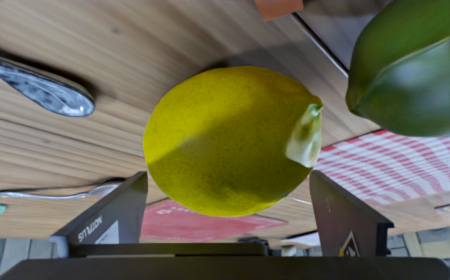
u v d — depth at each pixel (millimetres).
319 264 69
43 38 135
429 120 113
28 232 463
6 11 123
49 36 135
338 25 144
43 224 429
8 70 142
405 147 286
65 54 145
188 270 67
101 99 179
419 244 1057
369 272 66
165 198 369
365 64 118
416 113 112
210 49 150
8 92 166
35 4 121
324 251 136
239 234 633
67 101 168
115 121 202
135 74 161
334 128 240
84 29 133
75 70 155
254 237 707
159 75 164
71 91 159
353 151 281
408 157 310
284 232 697
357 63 123
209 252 82
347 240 109
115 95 176
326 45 155
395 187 400
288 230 676
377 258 72
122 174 287
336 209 120
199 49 149
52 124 198
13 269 69
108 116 195
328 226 130
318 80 181
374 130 250
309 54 160
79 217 94
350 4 134
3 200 323
